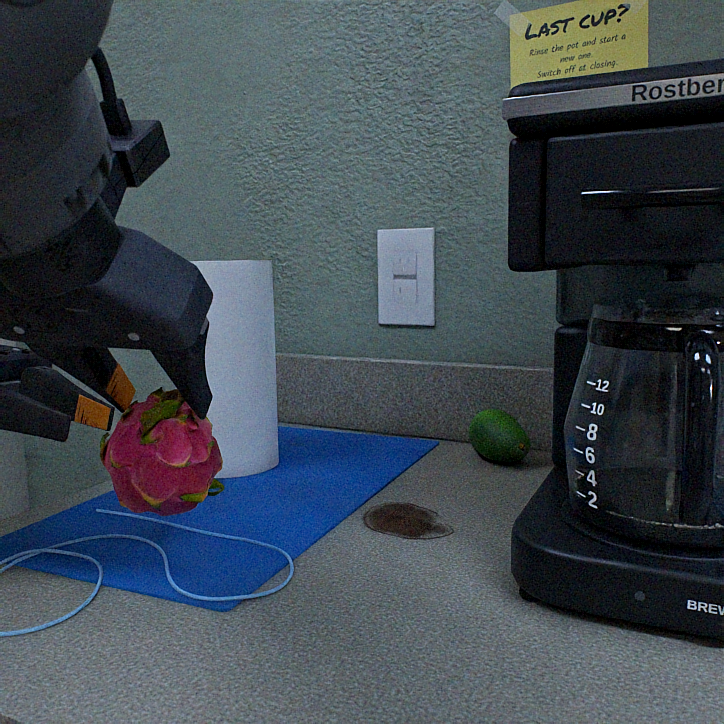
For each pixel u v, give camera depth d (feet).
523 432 2.534
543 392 2.740
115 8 3.536
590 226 1.364
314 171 3.144
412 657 1.348
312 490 2.315
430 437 2.987
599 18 2.531
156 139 1.293
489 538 1.915
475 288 2.877
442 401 2.938
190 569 1.733
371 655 1.357
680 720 1.153
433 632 1.437
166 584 1.654
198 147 3.417
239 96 3.271
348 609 1.538
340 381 3.151
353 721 1.164
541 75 2.644
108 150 1.010
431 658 1.344
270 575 1.693
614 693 1.227
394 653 1.363
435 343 2.989
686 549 1.443
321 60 3.056
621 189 1.201
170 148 3.495
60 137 0.888
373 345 3.125
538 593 1.512
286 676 1.293
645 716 1.164
